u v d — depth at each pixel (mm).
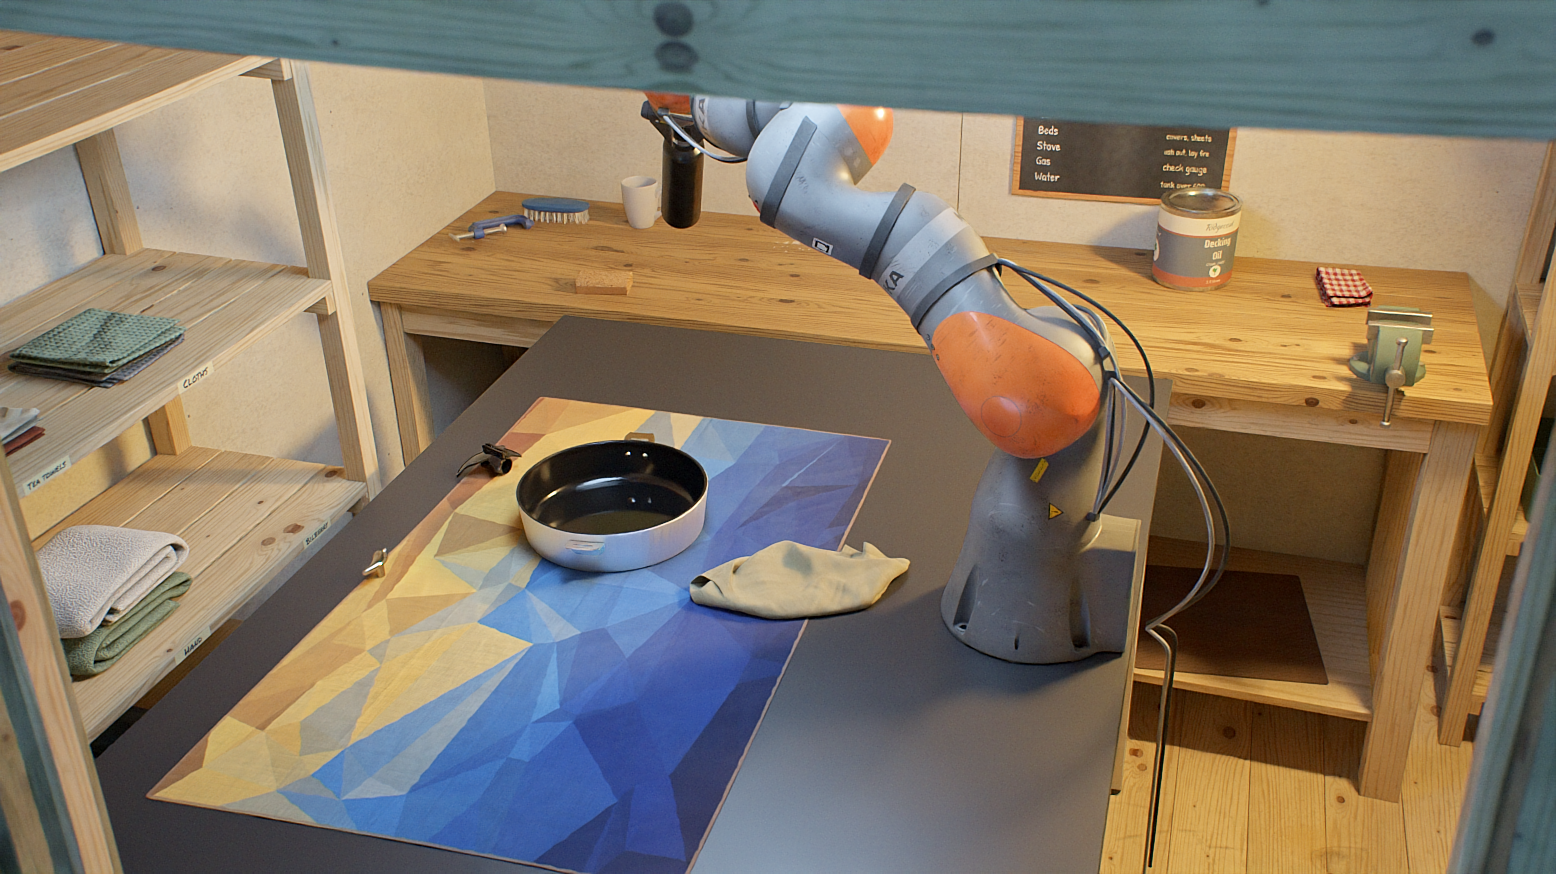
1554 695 787
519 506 2275
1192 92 702
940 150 3398
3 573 1156
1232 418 2871
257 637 2123
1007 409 1857
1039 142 3316
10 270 2362
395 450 3472
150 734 1950
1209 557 1927
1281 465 3504
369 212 3254
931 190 3446
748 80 761
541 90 3622
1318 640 3303
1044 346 1868
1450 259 3195
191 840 1783
